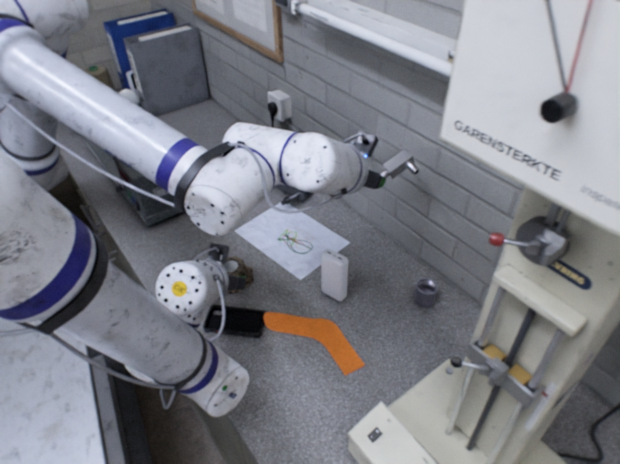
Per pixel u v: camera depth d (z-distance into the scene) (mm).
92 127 803
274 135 868
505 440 800
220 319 1234
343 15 1160
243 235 1477
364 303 1270
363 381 1099
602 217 429
